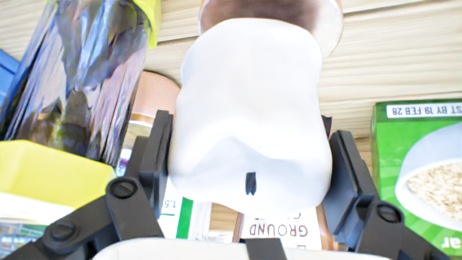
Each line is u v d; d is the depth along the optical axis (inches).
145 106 12.48
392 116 13.16
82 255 4.49
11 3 10.84
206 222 15.63
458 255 10.69
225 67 5.74
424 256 4.77
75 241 4.25
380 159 12.60
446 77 11.85
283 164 5.57
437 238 11.04
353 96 13.53
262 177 6.13
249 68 5.66
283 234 13.25
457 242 10.85
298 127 5.06
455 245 10.83
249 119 4.94
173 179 5.66
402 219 4.94
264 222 13.70
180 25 10.92
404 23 9.86
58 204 6.39
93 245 4.74
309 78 6.17
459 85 12.18
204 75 5.96
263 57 5.81
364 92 13.20
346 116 14.99
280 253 3.90
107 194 4.58
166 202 14.24
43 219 8.22
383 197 12.00
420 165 12.12
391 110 13.27
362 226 5.13
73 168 6.71
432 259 4.70
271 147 4.87
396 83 12.46
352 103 14.01
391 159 12.48
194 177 5.80
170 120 5.85
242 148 5.29
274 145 4.87
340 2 6.73
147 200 4.60
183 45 11.81
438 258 4.72
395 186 12.05
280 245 4.00
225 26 6.28
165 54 12.37
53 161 6.52
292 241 13.06
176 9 10.31
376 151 13.10
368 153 16.15
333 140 6.24
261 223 13.74
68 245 4.20
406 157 12.37
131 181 4.86
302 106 5.45
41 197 6.24
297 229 13.11
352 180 5.34
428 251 4.81
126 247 3.77
